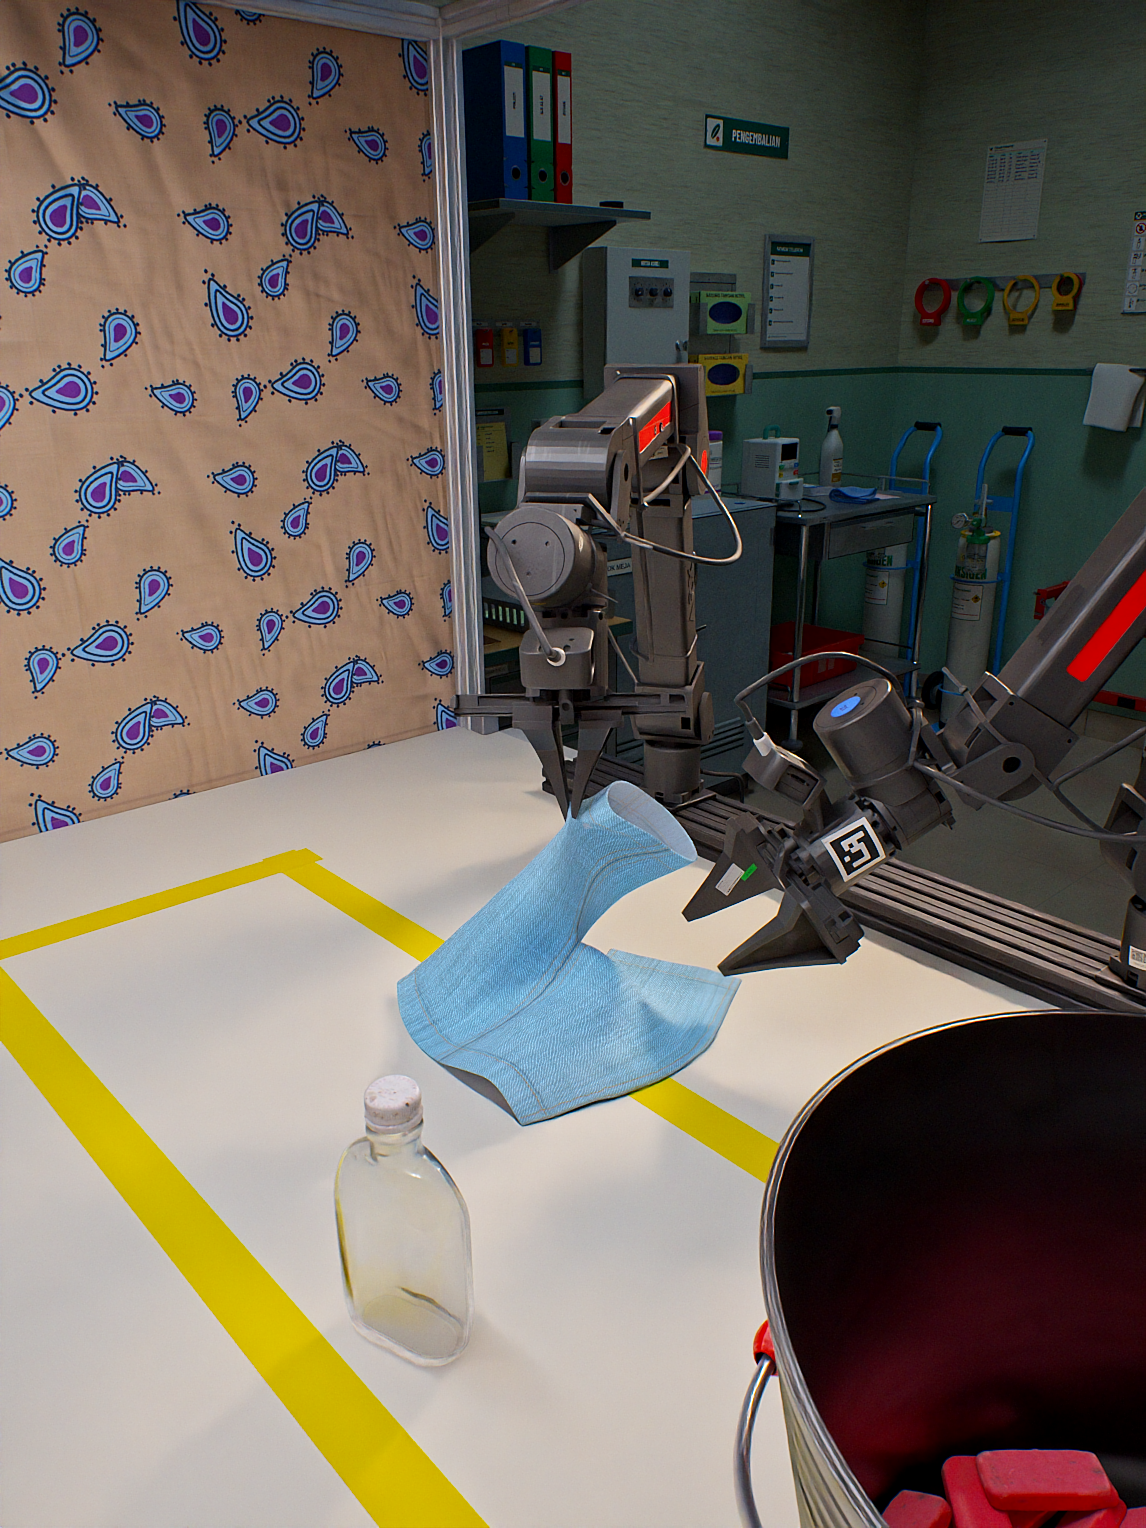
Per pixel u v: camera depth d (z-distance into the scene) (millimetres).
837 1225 468
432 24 1324
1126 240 3739
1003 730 816
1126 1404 548
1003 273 4050
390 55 1325
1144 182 3661
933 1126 507
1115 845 880
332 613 1460
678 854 876
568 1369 615
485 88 2687
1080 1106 525
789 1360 344
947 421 4332
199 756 1393
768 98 3628
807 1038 902
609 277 3243
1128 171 3687
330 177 1316
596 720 851
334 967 1010
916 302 4258
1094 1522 502
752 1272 677
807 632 4070
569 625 834
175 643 1338
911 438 4455
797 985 975
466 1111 821
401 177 1372
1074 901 3004
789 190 3793
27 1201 739
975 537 3888
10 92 1096
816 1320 451
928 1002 949
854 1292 483
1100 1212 533
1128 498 3924
